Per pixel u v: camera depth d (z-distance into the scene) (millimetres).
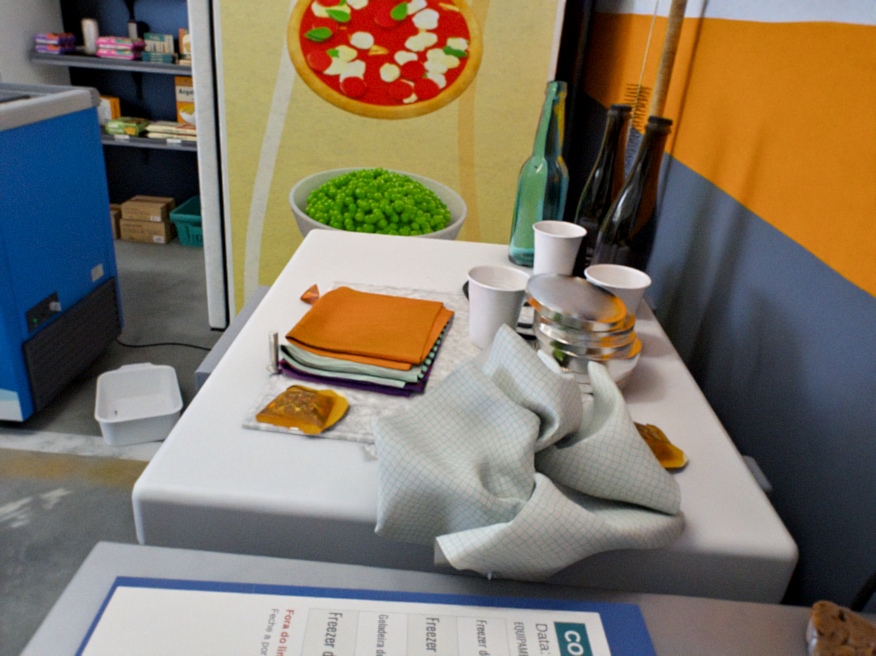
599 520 439
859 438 560
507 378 506
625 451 487
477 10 1425
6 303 1787
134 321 2688
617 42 1553
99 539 1625
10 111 1731
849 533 563
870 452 545
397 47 1463
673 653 412
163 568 444
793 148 710
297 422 579
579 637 412
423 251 1022
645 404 658
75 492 1769
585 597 447
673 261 1049
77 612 409
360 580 447
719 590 505
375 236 1072
